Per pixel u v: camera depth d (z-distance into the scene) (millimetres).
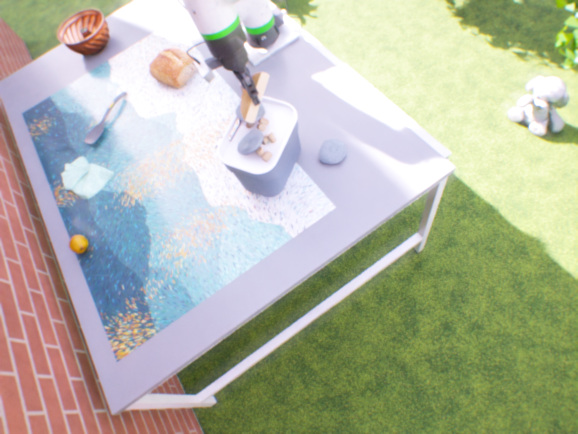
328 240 1195
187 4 814
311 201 1267
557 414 1513
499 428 1530
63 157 1592
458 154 2101
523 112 2053
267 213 1280
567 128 2041
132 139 1558
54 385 1082
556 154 1989
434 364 1675
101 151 1563
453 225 1932
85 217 1428
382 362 1720
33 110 1768
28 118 1749
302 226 1233
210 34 862
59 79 1834
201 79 1634
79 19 1878
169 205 1375
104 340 1197
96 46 1807
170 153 1484
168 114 1581
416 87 2360
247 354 1853
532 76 2228
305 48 1593
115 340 1188
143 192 1425
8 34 3129
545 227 1838
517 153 2035
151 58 1764
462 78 2321
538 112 1990
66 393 1105
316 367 1766
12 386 949
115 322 1215
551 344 1621
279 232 1240
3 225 1352
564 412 1511
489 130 2129
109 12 3401
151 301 1223
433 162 1242
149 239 1328
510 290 1746
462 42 2445
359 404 1665
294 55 1588
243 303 1160
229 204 1326
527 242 1824
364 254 1957
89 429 1097
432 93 2316
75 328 1351
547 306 1688
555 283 1722
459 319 1735
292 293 1942
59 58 1910
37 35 3468
